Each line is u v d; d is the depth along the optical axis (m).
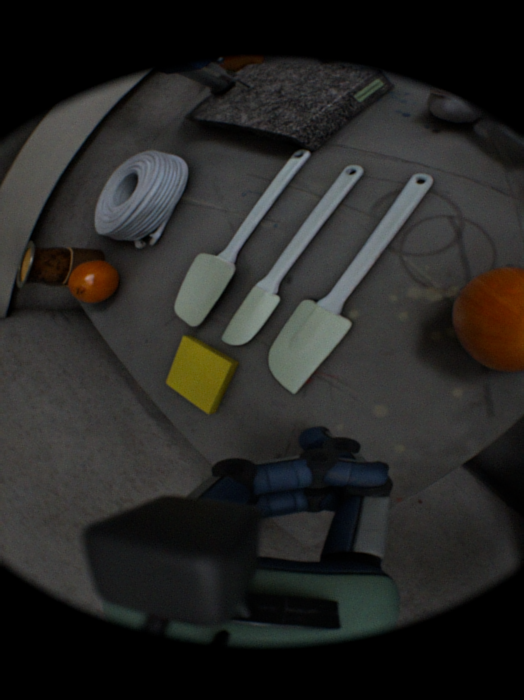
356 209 0.252
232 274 0.308
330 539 0.096
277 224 0.298
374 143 0.229
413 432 0.237
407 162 0.216
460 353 0.215
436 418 0.227
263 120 0.248
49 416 0.409
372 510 0.106
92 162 0.435
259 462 0.131
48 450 0.357
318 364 0.277
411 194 0.215
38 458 0.336
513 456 0.840
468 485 0.774
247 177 0.316
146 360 0.425
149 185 0.328
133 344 0.441
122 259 0.458
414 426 0.237
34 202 0.395
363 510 0.106
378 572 0.068
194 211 0.364
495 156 0.167
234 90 0.268
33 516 0.255
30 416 0.388
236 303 0.332
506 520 0.657
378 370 0.254
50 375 0.483
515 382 0.190
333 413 0.278
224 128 0.319
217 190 0.342
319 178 0.267
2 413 0.359
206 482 0.117
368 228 0.248
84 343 0.609
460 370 0.216
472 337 0.156
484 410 0.204
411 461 0.237
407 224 0.228
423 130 0.198
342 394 0.272
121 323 0.459
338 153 0.252
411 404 0.239
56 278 0.440
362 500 0.112
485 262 0.197
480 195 0.187
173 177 0.341
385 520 0.102
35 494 0.285
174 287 0.386
